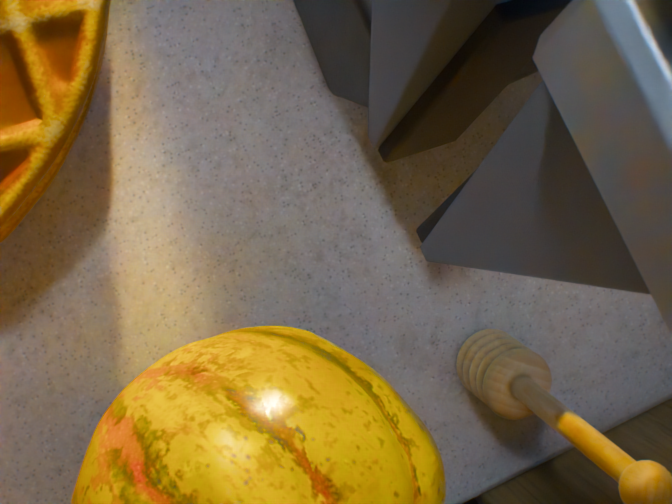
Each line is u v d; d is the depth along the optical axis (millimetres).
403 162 397
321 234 395
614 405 429
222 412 322
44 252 376
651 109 90
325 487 318
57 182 374
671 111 90
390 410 343
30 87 330
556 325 419
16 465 386
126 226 381
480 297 411
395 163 396
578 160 108
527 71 321
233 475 312
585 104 96
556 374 422
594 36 93
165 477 316
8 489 386
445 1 121
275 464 315
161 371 348
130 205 380
